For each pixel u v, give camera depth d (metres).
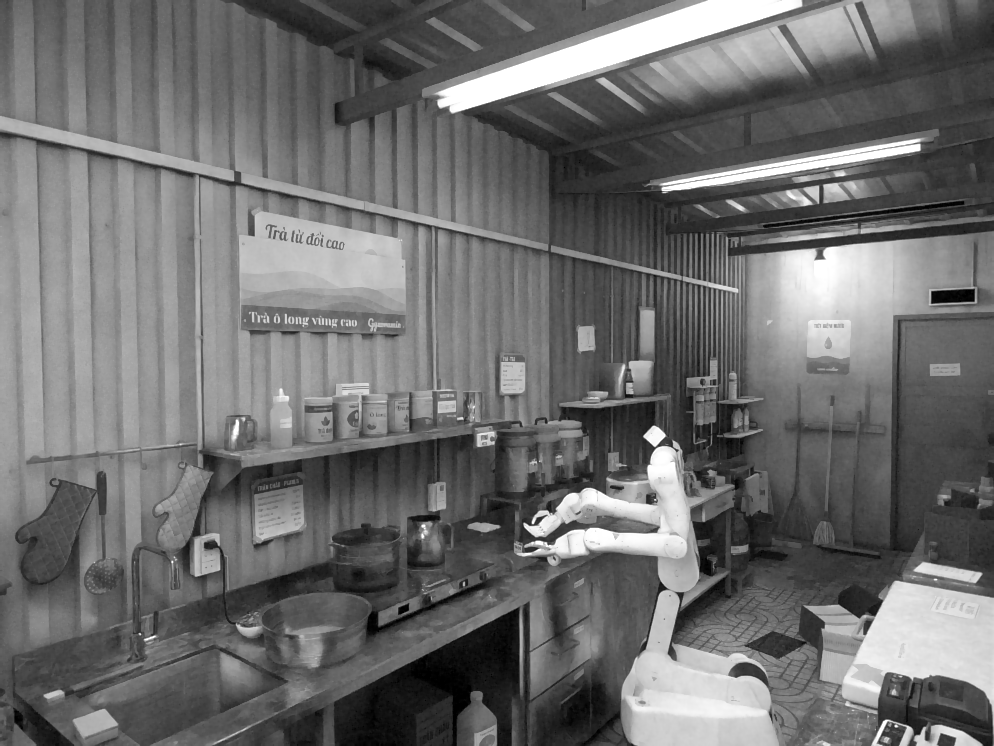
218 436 2.221
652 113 3.304
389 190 2.812
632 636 3.160
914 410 5.716
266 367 2.356
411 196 2.916
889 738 1.178
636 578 3.185
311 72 2.493
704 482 4.546
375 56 2.725
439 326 3.038
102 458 1.938
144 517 2.034
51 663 1.792
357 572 2.211
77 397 1.863
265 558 2.368
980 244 5.375
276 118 2.352
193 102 2.134
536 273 3.690
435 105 2.223
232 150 2.233
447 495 3.131
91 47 1.899
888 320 5.786
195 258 2.115
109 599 1.958
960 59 2.615
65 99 1.839
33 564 1.725
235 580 2.277
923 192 3.998
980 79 2.893
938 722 1.253
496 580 2.559
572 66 1.916
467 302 3.226
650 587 3.312
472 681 2.657
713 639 4.001
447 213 3.103
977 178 4.305
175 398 2.082
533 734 2.508
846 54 2.671
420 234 2.932
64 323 1.855
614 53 1.884
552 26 1.960
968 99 3.099
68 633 1.874
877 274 5.828
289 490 2.408
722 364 6.025
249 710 1.626
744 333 6.545
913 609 2.221
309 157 2.491
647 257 4.792
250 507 2.294
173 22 2.082
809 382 6.192
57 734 1.547
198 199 2.116
